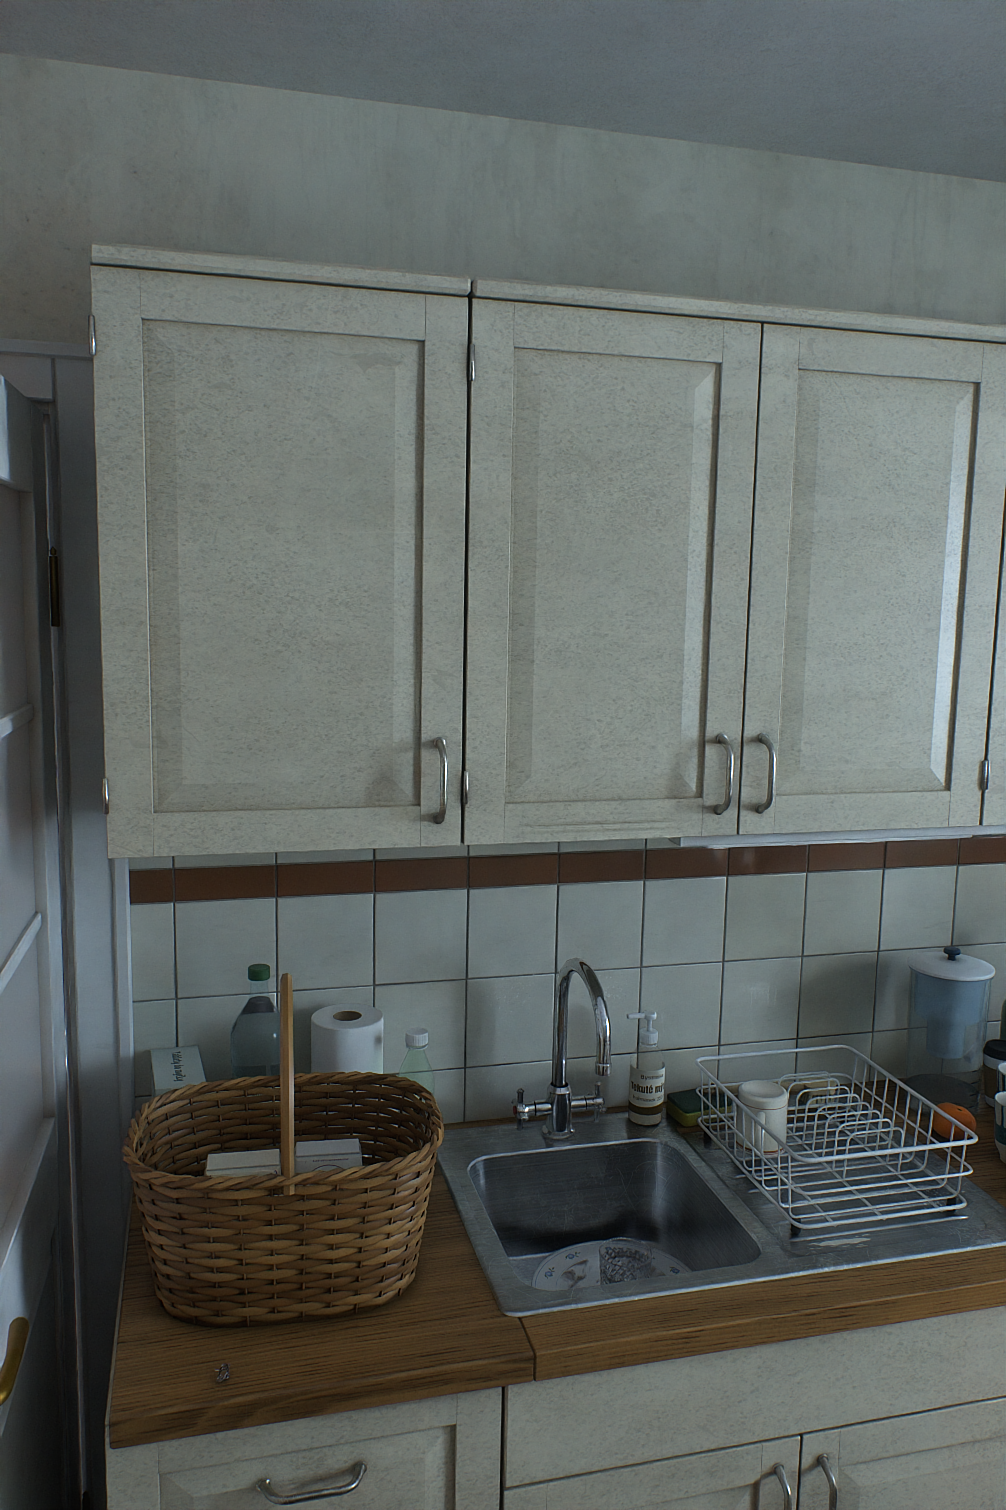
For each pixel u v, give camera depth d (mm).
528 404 1479
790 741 1642
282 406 1400
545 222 1767
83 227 1607
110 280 1331
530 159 1748
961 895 2122
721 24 1436
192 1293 1370
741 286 1862
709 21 1429
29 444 1510
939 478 1642
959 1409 1550
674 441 1534
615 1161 1865
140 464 1367
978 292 1971
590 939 1944
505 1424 1378
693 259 1835
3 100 1560
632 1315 1418
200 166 1634
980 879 2127
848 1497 1528
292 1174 1337
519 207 1754
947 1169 1704
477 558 1486
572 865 1917
